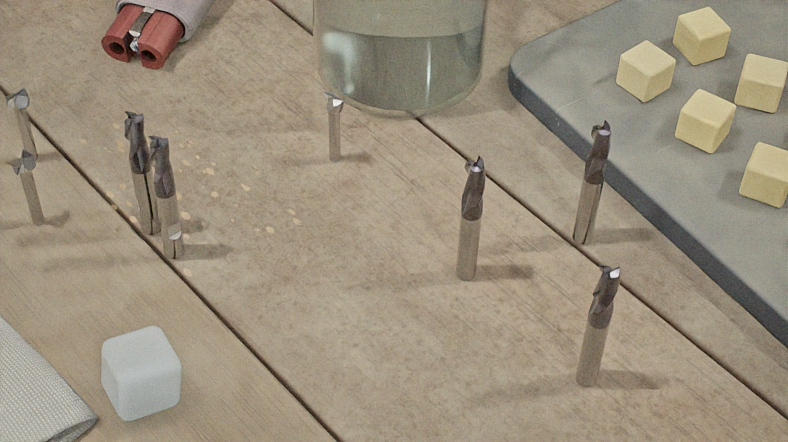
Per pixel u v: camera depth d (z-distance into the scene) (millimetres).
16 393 562
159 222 616
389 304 618
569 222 655
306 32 749
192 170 674
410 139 692
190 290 622
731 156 662
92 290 620
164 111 703
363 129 696
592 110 683
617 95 691
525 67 705
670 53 715
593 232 641
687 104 658
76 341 600
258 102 709
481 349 601
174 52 735
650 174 653
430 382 588
